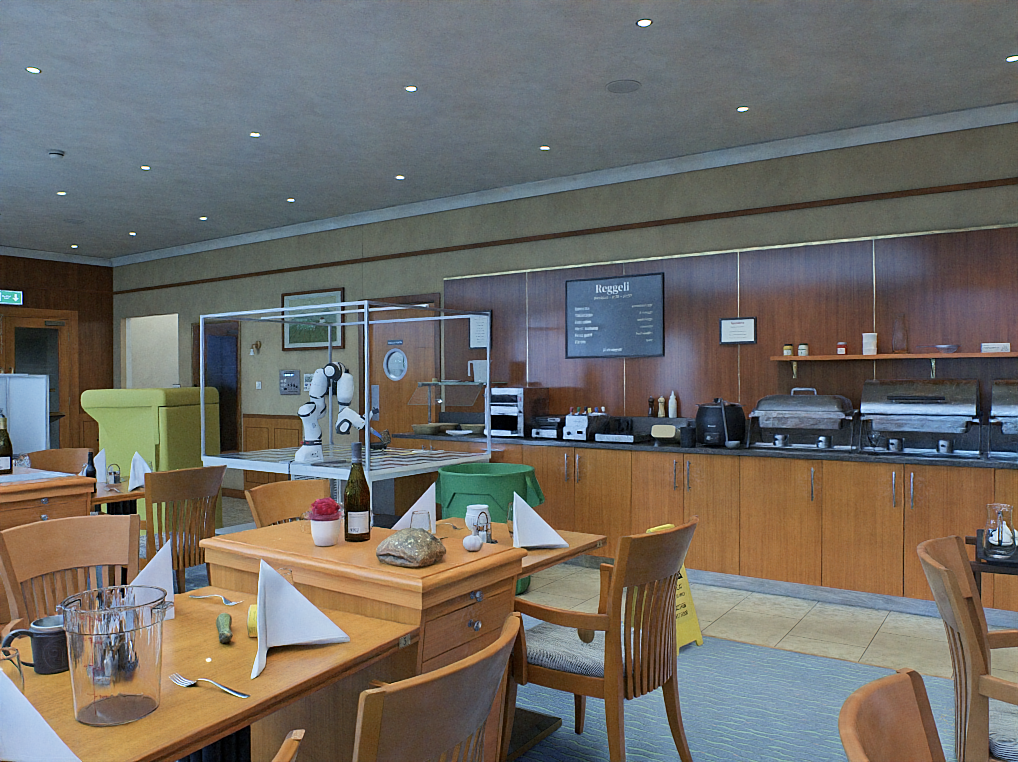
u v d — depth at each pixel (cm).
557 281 645.7
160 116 477.1
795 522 472.2
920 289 491.9
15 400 687.8
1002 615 414.8
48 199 691.1
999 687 179.8
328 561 217.5
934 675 348.5
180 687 155.2
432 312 731.5
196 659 171.1
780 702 323.3
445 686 123.8
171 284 963.1
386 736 119.9
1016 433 419.0
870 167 509.4
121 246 943.9
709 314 572.0
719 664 367.9
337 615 203.7
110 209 737.1
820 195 527.9
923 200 491.6
